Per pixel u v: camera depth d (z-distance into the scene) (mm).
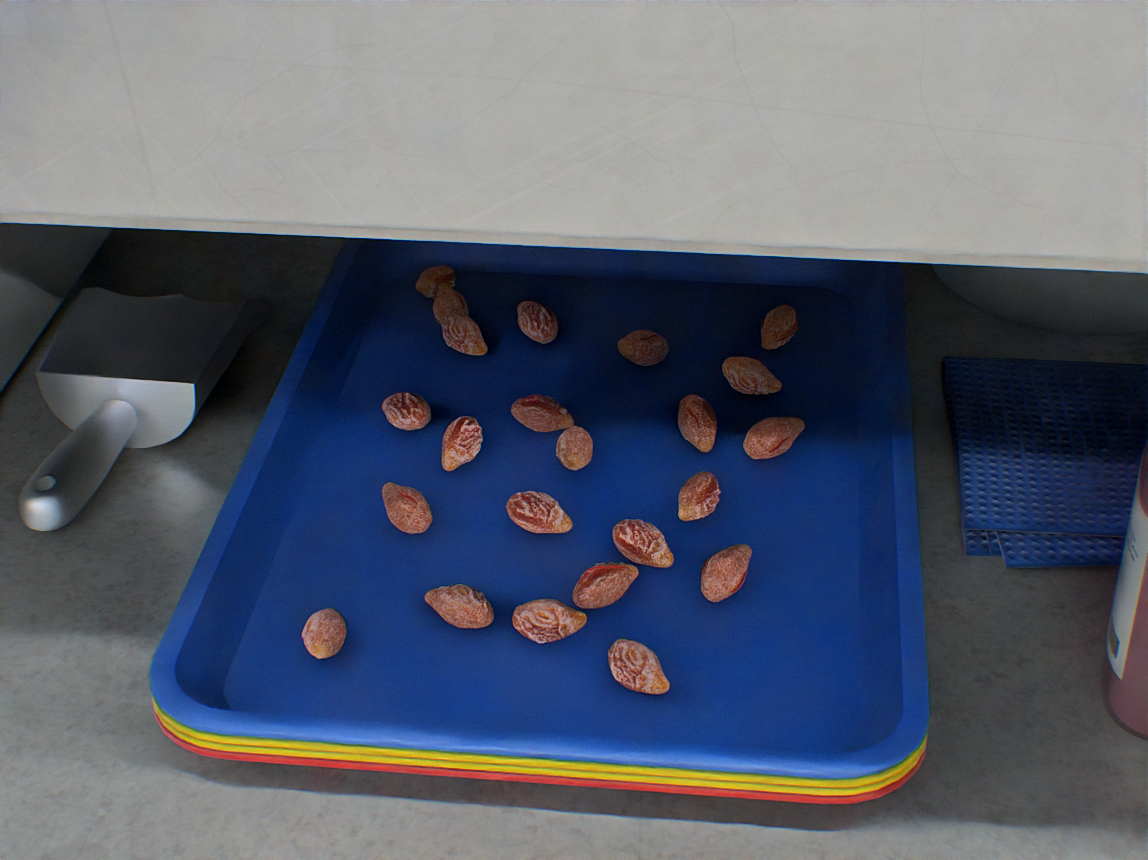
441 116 476
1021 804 694
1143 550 680
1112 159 461
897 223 478
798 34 452
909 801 696
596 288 991
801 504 828
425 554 801
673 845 679
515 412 873
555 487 841
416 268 1011
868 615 761
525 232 493
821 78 458
